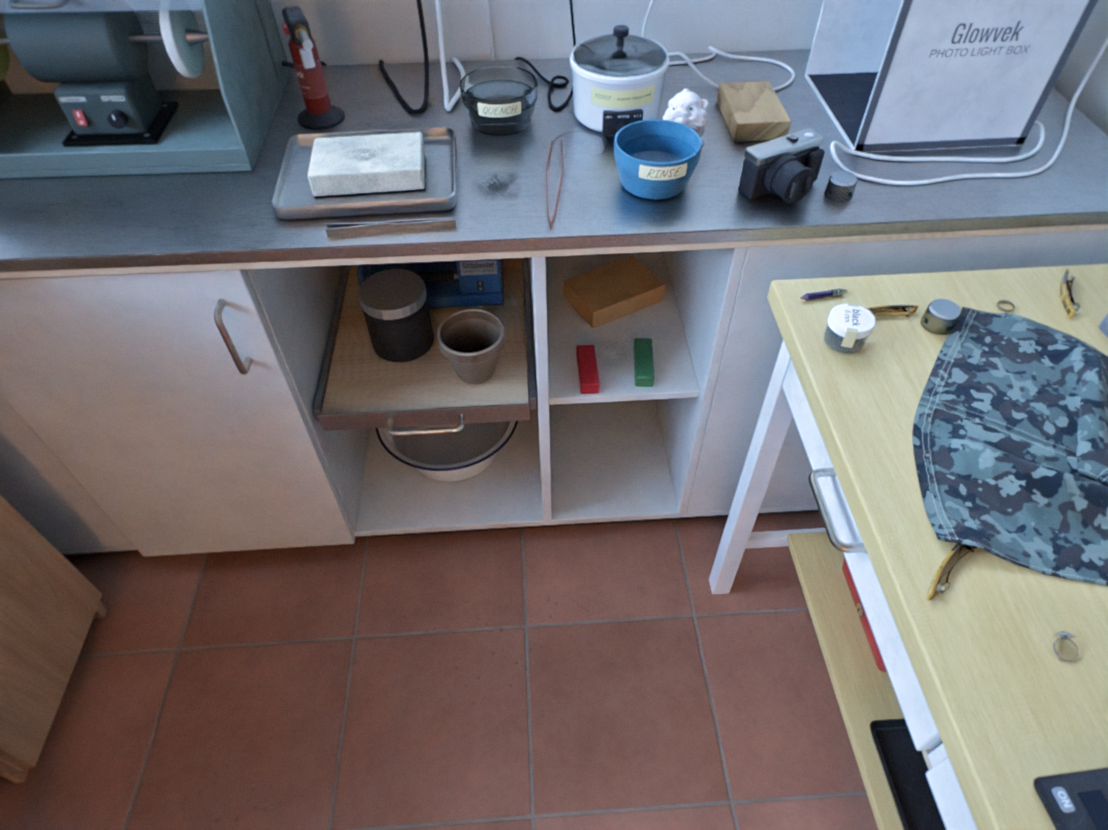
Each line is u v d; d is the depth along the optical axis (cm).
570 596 147.3
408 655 139.4
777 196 98.9
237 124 99.1
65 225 95.1
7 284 94.8
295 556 153.7
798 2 125.6
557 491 153.7
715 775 125.2
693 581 149.3
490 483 155.1
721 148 107.3
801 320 88.3
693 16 126.1
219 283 96.7
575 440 162.8
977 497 70.9
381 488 154.4
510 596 147.3
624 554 153.5
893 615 65.9
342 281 144.5
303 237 93.3
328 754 127.8
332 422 122.1
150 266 92.6
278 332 108.2
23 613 119.9
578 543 155.4
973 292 91.5
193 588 149.0
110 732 130.7
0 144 106.3
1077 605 63.8
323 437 128.5
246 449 122.7
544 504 144.4
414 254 93.7
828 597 124.3
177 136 107.8
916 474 73.1
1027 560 66.2
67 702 134.2
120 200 98.9
